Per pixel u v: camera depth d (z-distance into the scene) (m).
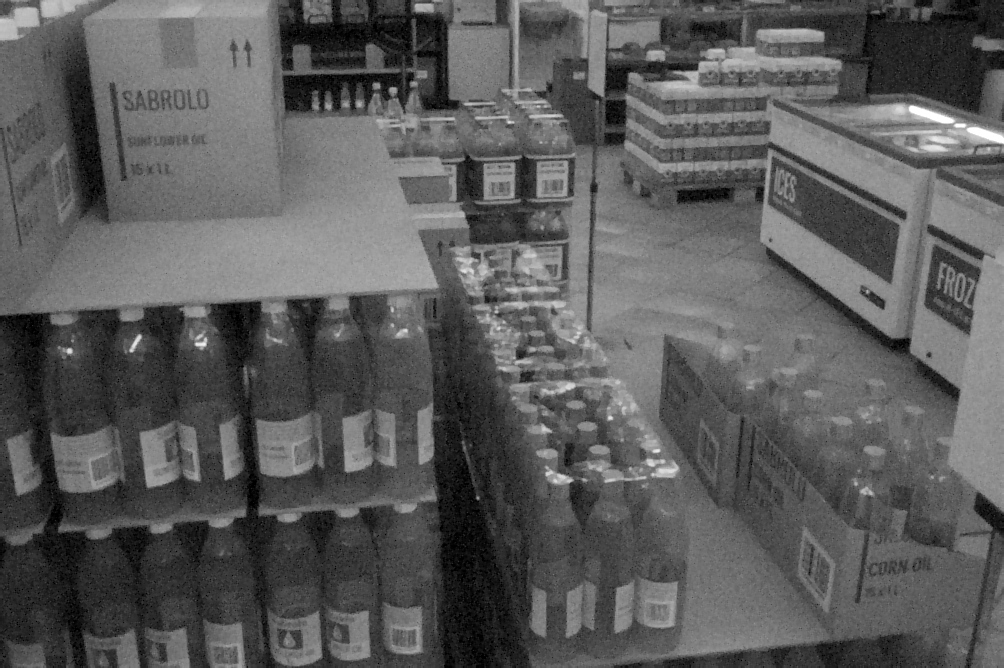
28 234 1.364
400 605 1.644
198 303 1.344
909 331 4.704
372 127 2.364
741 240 6.338
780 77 6.804
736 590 1.829
